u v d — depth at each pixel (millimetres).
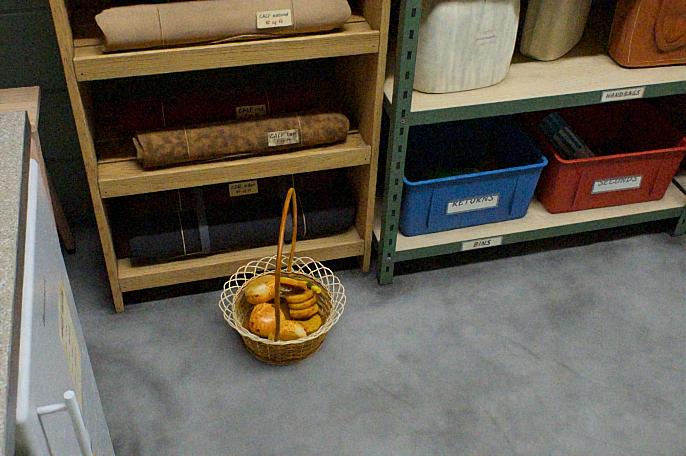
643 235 2396
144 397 1869
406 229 2147
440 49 1821
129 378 1911
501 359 1998
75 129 2151
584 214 2271
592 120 2483
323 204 2131
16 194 1008
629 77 2000
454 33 1804
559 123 2366
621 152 2515
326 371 1949
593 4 2337
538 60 2052
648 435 1837
